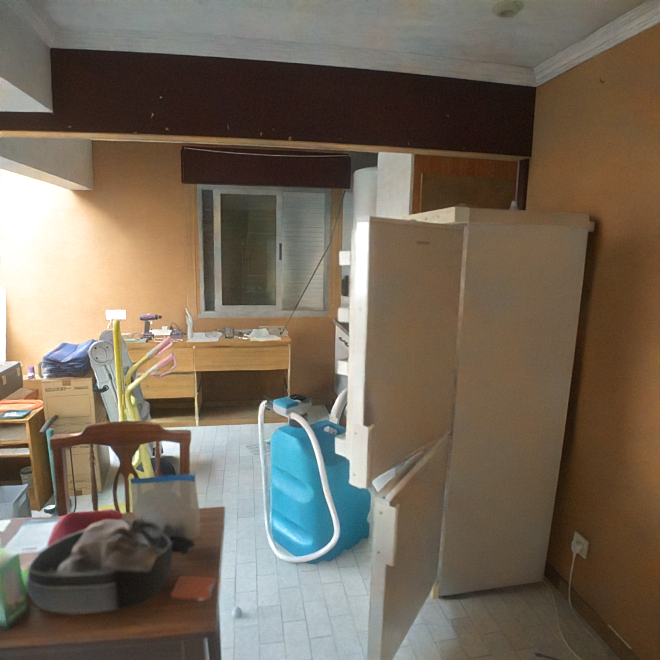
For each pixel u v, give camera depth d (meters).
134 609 0.988
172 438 1.552
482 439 1.867
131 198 3.880
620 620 1.699
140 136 1.942
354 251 1.374
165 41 1.845
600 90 1.776
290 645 1.755
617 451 1.734
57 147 3.046
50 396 2.631
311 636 1.801
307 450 2.134
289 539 2.294
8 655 0.910
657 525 1.547
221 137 1.981
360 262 1.298
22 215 3.751
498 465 1.906
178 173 3.908
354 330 1.345
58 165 3.068
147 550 1.011
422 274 1.506
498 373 1.823
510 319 1.787
